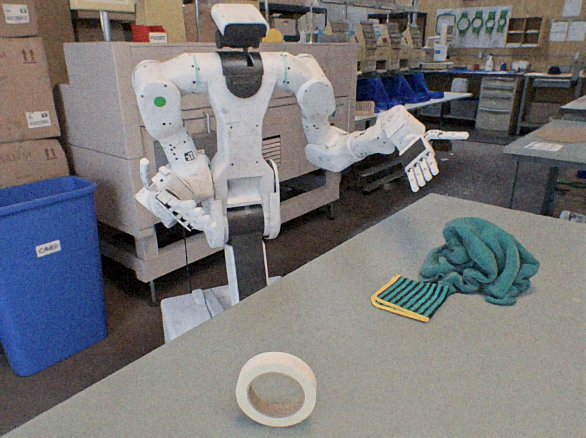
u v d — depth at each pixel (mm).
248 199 1368
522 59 7101
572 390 710
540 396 699
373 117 3784
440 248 1082
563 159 2319
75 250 1914
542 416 661
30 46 2038
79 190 1841
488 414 665
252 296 980
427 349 807
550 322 884
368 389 714
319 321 890
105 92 1961
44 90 2121
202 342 829
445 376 742
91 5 1800
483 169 5064
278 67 1218
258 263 1423
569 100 6858
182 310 1699
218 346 818
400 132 1168
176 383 728
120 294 2546
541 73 6792
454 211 1475
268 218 1404
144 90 1099
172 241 3232
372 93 4347
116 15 2949
